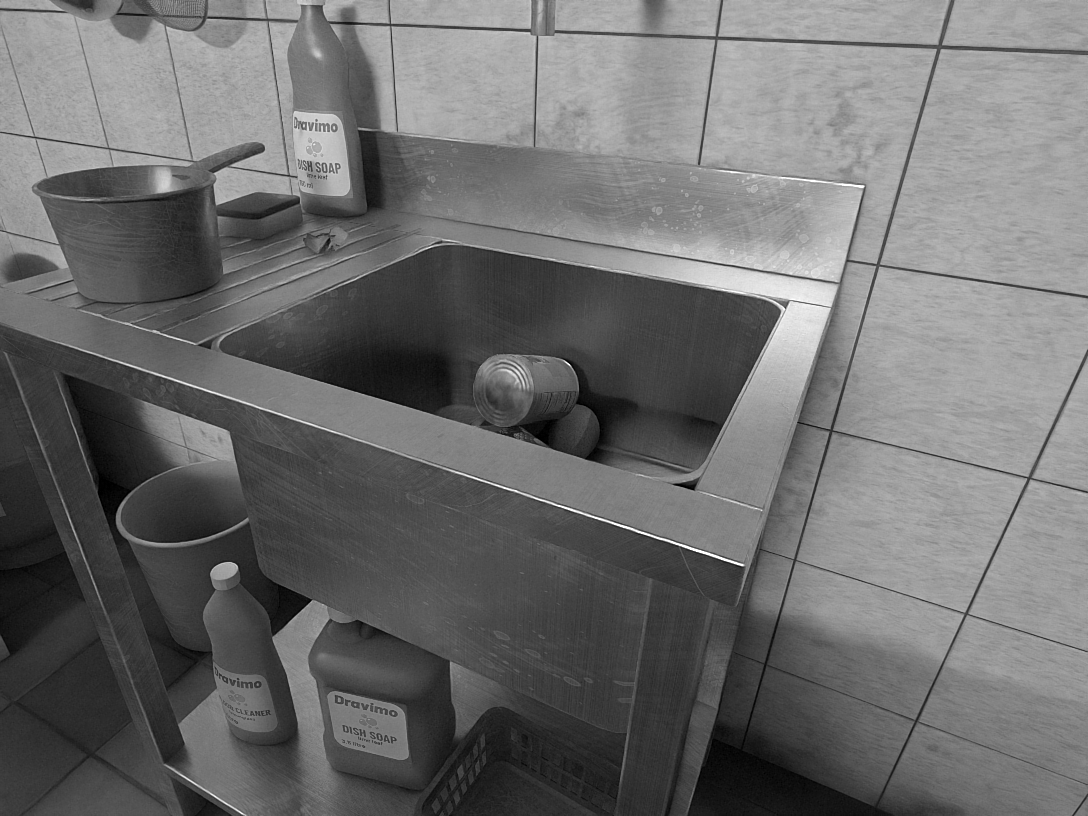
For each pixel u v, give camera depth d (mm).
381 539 535
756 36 670
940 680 884
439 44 818
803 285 709
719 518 368
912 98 636
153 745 890
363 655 804
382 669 793
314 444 448
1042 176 618
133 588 1371
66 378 1552
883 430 779
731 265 759
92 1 917
